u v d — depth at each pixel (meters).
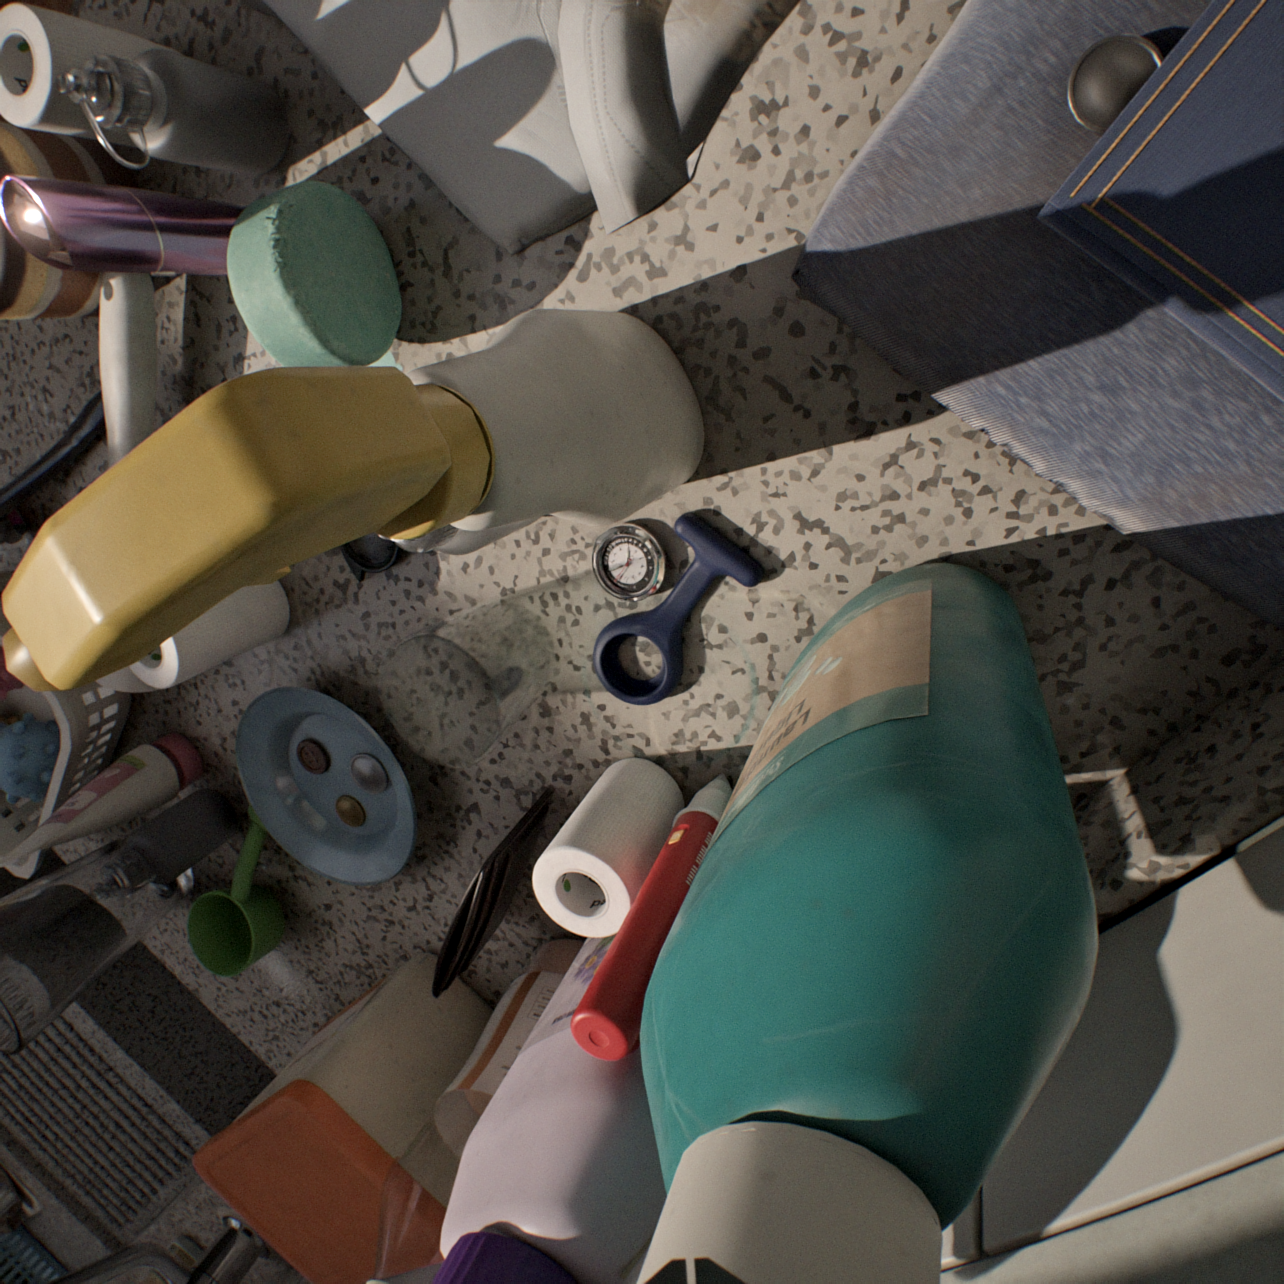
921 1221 0.109
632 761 0.369
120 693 0.486
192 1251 0.830
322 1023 0.556
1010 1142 0.220
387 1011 0.429
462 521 0.192
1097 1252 0.172
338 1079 0.386
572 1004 0.292
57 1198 1.005
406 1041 0.424
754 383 0.295
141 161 0.357
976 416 0.251
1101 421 0.236
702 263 0.286
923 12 0.234
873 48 0.243
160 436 0.109
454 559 0.371
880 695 0.193
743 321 0.289
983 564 0.288
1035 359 0.237
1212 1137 0.171
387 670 0.411
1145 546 0.250
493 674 0.387
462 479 0.170
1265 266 0.192
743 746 0.351
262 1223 0.446
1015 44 0.204
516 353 0.215
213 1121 0.905
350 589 0.401
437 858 0.448
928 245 0.232
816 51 0.249
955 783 0.147
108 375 0.363
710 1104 0.132
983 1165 0.114
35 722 0.517
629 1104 0.223
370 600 0.399
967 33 0.208
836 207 0.237
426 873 0.456
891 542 0.297
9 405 0.451
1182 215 0.195
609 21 0.260
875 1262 0.099
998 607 0.254
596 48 0.264
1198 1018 0.199
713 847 0.204
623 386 0.240
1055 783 0.163
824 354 0.283
